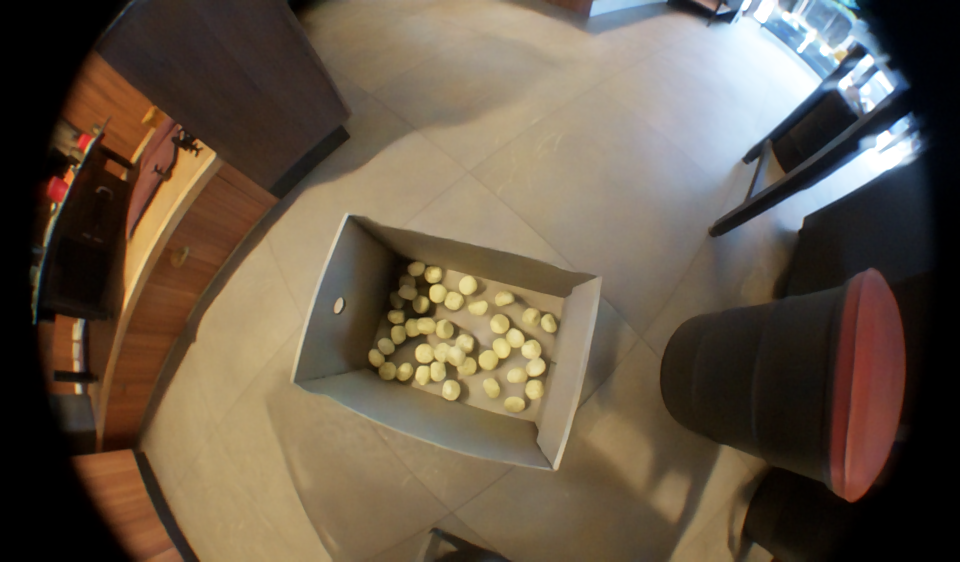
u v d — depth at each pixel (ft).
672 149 2.211
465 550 1.363
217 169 1.478
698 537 1.155
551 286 1.620
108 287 1.240
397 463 1.605
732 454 1.366
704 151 2.198
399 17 3.477
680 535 1.204
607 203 2.067
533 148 2.266
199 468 1.506
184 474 1.450
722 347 1.108
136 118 1.937
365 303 1.654
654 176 2.124
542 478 1.523
